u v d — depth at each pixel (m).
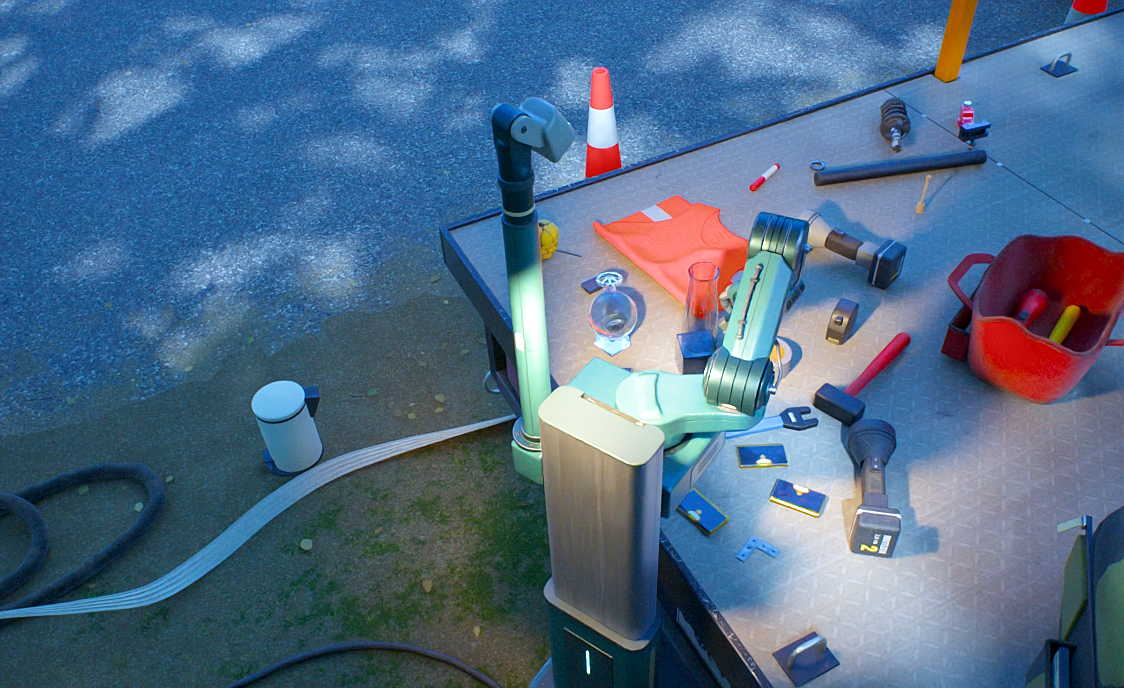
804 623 1.685
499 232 2.529
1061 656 1.456
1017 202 2.523
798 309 2.265
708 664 2.075
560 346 2.211
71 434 3.426
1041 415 2.000
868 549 1.758
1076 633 1.506
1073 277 2.188
